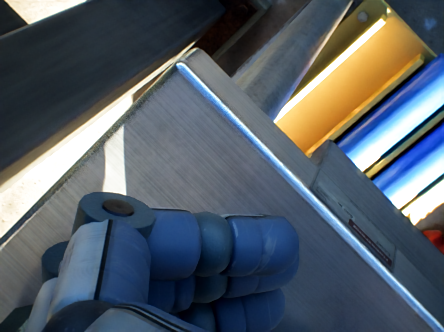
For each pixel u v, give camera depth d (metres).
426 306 0.425
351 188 0.546
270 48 0.672
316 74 1.042
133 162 0.434
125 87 0.898
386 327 0.430
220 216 0.162
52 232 0.460
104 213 0.148
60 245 0.170
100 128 1.422
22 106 0.696
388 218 0.558
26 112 0.694
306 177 0.425
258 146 0.415
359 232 0.425
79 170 0.443
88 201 0.150
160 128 0.423
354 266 0.423
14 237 0.467
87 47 0.848
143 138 0.428
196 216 0.160
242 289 0.178
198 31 1.113
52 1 1.367
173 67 0.412
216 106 0.413
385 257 0.428
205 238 0.157
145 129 0.426
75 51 0.824
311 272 0.430
